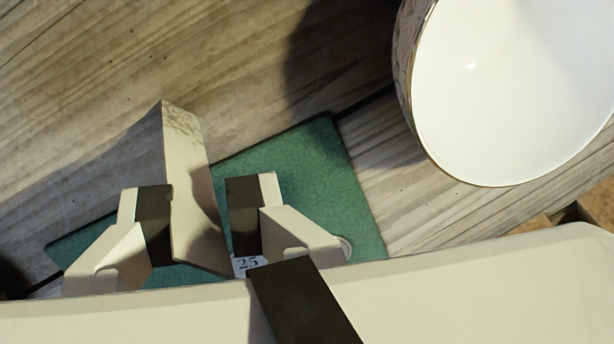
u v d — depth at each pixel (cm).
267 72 20.5
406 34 15.1
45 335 8.7
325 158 23.0
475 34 20.8
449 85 21.1
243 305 9.5
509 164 19.4
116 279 10.9
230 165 22.1
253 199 13.4
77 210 22.1
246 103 21.1
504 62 21.2
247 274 10.7
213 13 18.7
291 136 21.9
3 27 16.9
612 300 9.1
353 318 9.2
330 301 9.2
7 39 17.1
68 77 18.6
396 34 16.2
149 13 18.1
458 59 21.2
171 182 14.8
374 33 20.6
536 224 29.1
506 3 20.1
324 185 23.8
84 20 17.6
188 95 20.3
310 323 8.7
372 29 20.4
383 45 20.9
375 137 23.4
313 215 24.7
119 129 20.4
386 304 9.4
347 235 26.0
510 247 10.6
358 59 21.1
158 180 22.2
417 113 18.9
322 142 22.5
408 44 14.9
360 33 20.4
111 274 11.0
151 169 21.8
